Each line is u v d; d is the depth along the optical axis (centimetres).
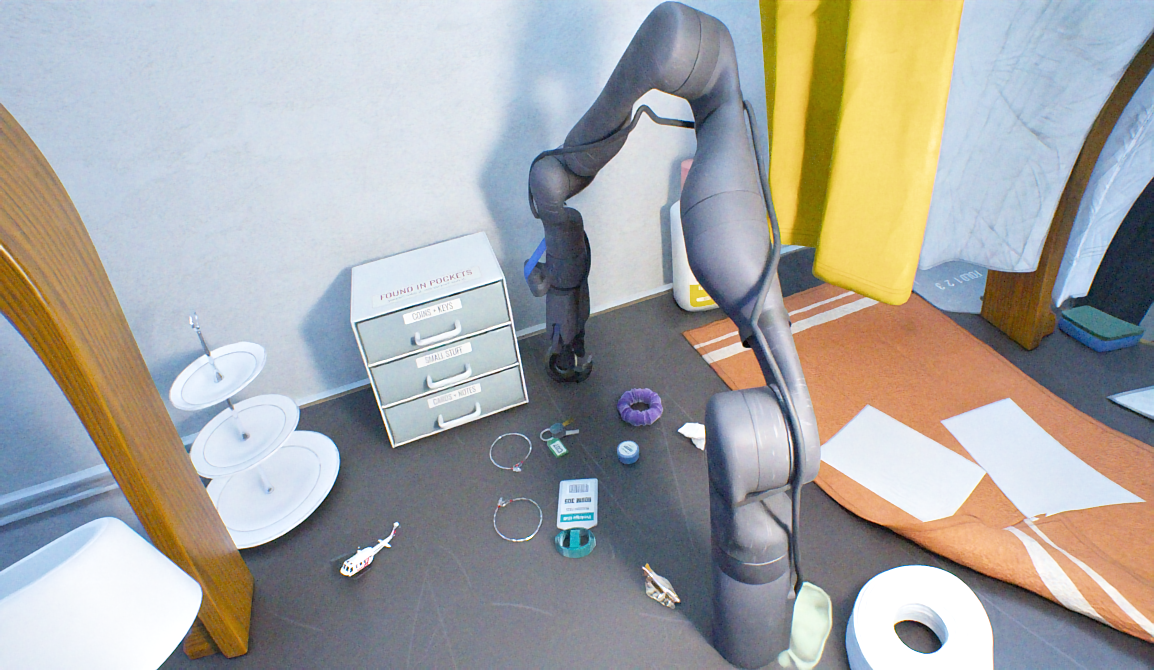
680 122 78.3
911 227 73.1
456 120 119.0
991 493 86.0
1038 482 85.5
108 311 68.1
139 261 111.4
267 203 115.0
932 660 64.1
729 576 67.4
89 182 102.7
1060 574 70.6
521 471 106.3
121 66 96.9
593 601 84.5
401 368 120.3
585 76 122.6
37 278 56.6
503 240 132.2
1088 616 69.7
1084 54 69.5
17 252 55.3
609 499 98.4
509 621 83.9
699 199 65.9
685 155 136.4
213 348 123.4
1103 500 81.7
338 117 112.5
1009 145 80.5
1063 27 70.8
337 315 128.5
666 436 107.8
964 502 86.0
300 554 98.7
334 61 108.2
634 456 103.1
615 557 89.6
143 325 116.7
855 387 109.8
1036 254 81.7
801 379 59.8
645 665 76.2
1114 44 67.5
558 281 107.9
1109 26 67.7
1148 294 212.9
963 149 84.1
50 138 98.4
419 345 109.7
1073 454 88.4
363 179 118.5
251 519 104.5
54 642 47.5
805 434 57.9
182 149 105.9
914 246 74.4
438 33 111.5
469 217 127.9
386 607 88.5
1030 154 77.8
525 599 86.3
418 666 80.4
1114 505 81.2
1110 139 65.4
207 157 108.1
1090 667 66.6
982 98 79.8
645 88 74.1
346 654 83.1
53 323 57.9
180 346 121.0
